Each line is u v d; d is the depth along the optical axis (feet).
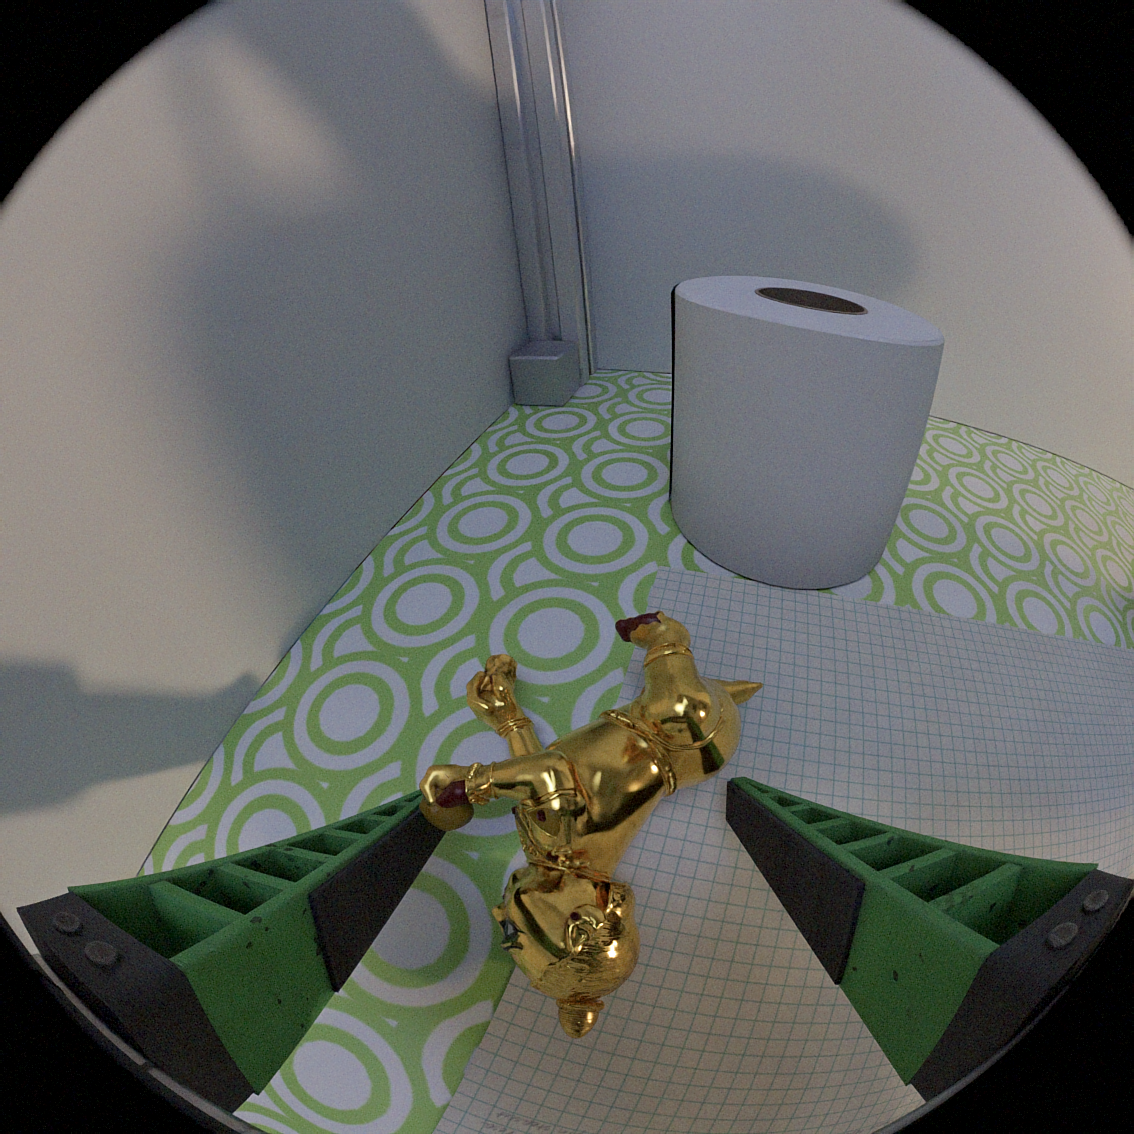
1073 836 0.225
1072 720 0.325
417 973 0.284
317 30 0.264
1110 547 0.511
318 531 0.589
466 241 0.749
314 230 0.447
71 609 0.275
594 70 0.657
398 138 0.504
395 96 0.456
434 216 0.647
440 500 0.789
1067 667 0.379
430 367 0.751
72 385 0.240
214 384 0.393
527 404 1.048
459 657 0.538
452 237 0.708
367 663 0.541
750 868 0.329
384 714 0.486
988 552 0.561
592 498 0.747
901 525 0.630
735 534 0.554
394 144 0.503
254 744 0.459
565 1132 0.168
